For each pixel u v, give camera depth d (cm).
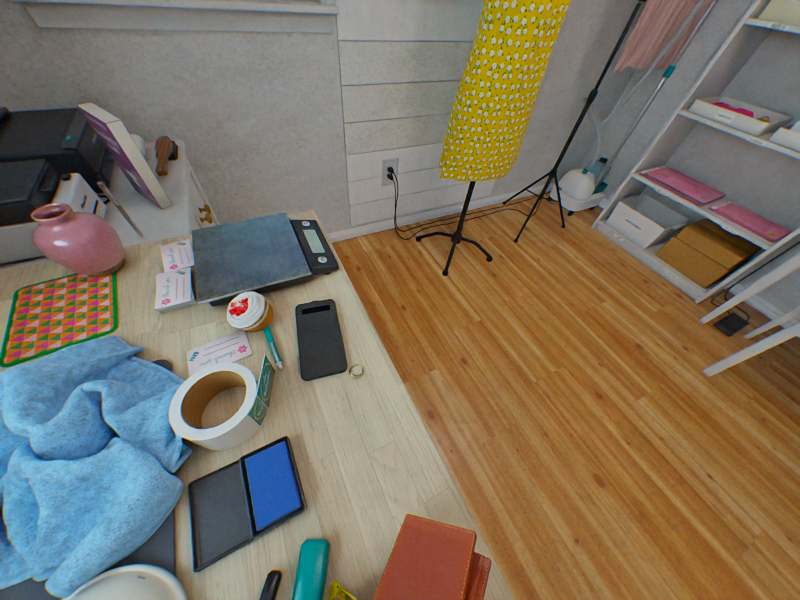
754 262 144.8
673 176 175.8
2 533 29.8
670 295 174.1
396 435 40.2
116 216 73.4
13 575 28.3
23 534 29.0
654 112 186.9
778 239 142.9
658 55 147.3
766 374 143.4
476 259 180.3
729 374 141.5
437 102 143.5
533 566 90.1
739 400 132.9
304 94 117.3
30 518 29.8
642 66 160.1
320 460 37.5
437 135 157.0
